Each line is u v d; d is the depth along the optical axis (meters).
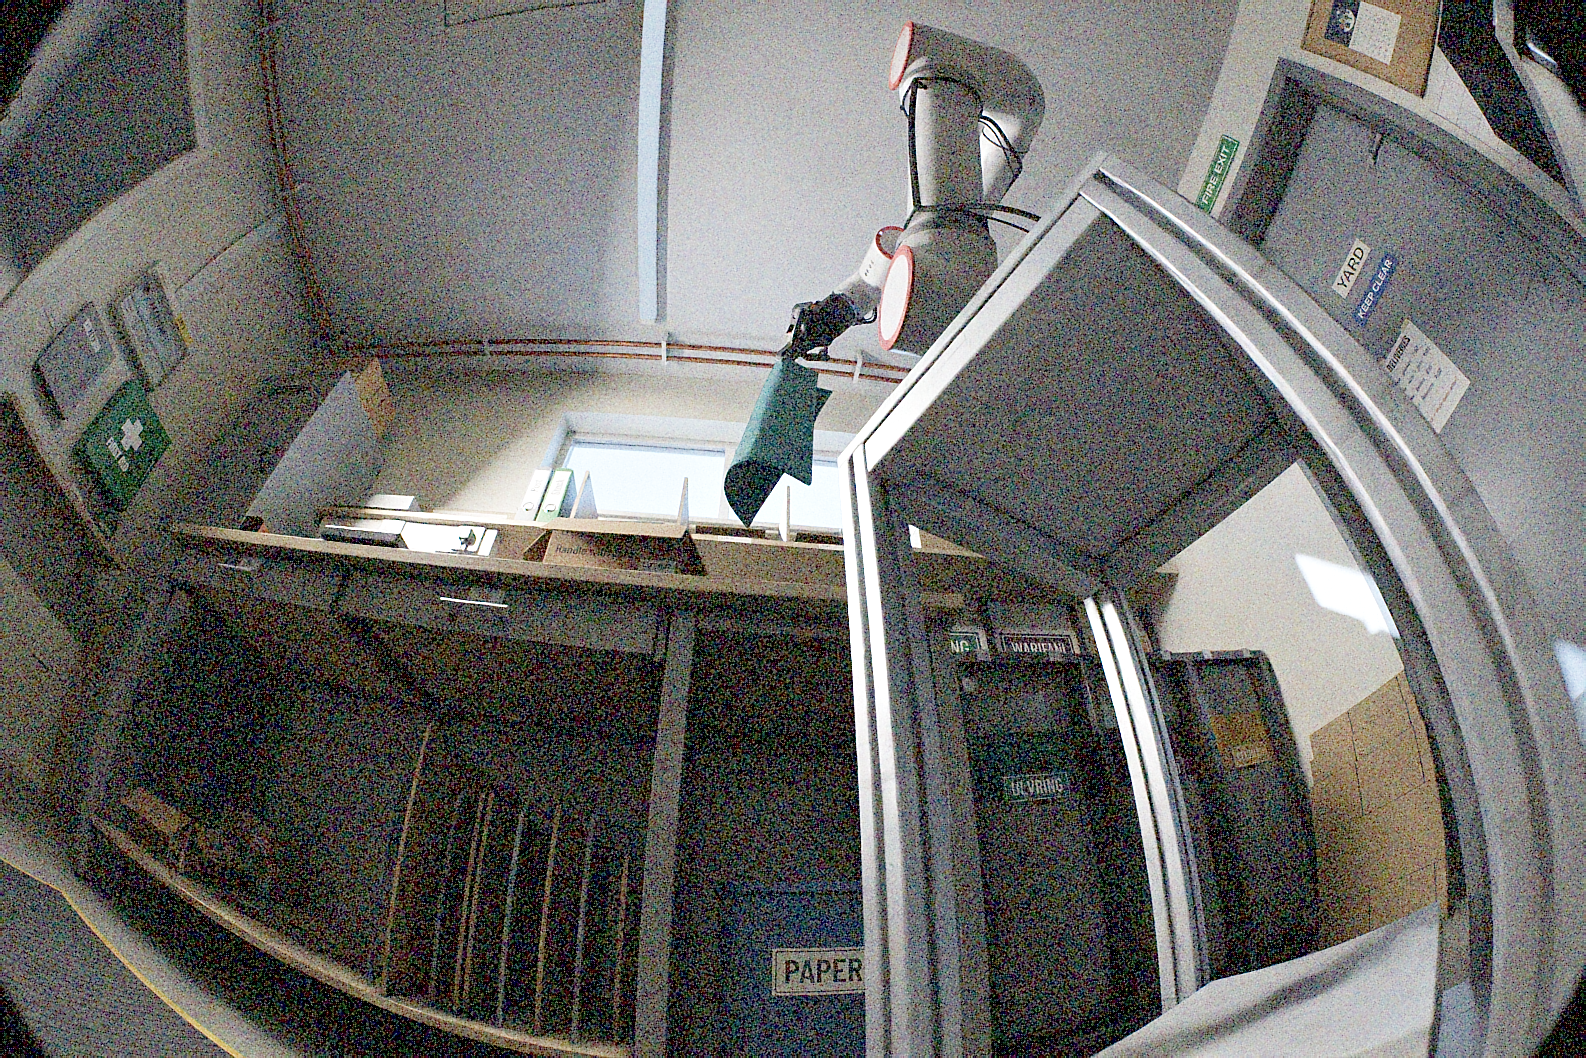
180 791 0.743
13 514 0.412
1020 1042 0.698
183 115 0.685
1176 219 0.224
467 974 0.549
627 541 1.022
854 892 0.697
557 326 2.161
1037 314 0.348
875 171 1.683
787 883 0.692
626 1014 0.643
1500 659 0.065
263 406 1.376
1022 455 0.503
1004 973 0.775
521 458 1.980
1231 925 0.843
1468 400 0.614
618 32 1.250
